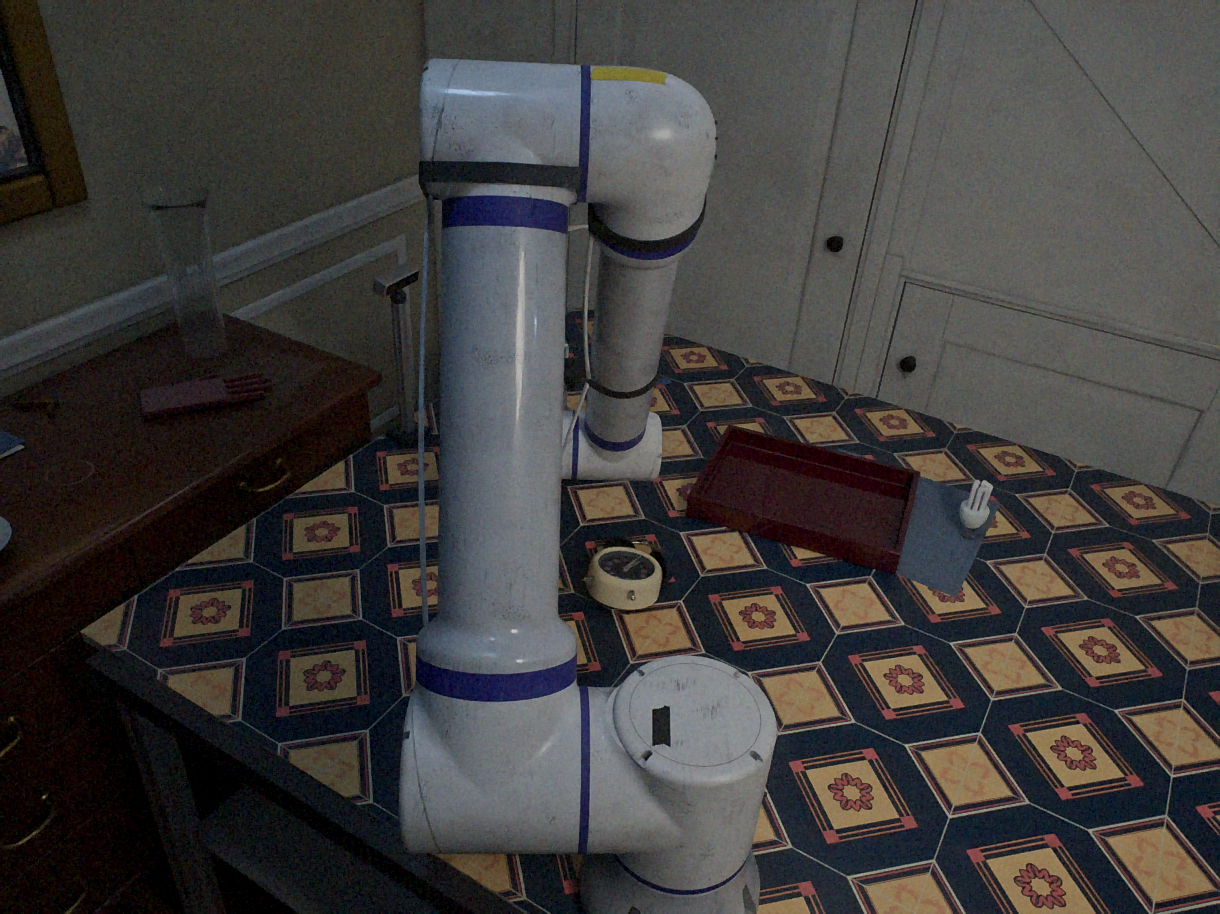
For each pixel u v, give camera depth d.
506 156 0.850
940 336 2.048
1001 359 2.013
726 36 1.984
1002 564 1.586
